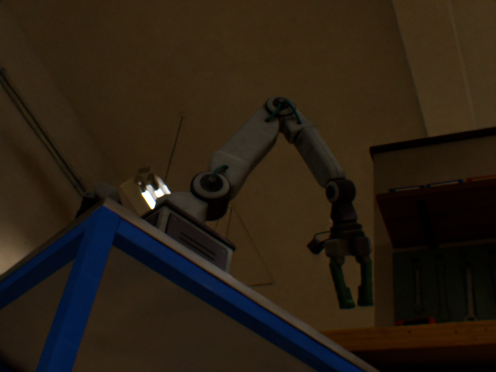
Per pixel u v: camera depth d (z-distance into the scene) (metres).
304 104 4.153
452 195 2.080
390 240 2.316
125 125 4.517
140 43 4.048
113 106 4.421
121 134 4.578
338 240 1.422
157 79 4.210
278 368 1.133
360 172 4.453
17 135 3.914
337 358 1.069
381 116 4.117
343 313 5.519
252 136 1.535
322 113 4.176
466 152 2.459
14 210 3.780
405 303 2.108
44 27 4.085
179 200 1.360
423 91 3.573
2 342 1.229
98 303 1.091
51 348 0.783
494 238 2.174
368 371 1.098
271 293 5.498
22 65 4.068
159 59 4.104
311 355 1.038
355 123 4.186
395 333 1.246
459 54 3.421
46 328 1.170
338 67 3.931
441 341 1.203
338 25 3.746
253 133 1.542
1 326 1.191
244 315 0.996
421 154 2.531
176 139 4.219
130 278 1.030
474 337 1.186
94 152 4.622
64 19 4.022
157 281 1.023
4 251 3.651
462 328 1.205
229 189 1.414
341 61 3.900
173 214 1.241
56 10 3.988
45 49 4.197
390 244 2.305
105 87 4.323
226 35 3.910
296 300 5.506
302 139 1.560
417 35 3.357
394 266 2.215
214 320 1.069
